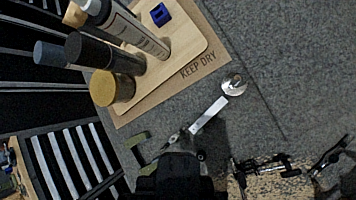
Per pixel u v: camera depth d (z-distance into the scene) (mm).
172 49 344
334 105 232
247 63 291
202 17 322
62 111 1002
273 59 271
